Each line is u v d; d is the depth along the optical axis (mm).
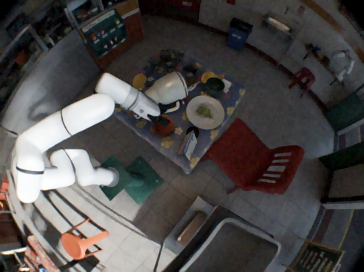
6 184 1197
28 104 1016
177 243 1077
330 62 955
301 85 1800
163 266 1112
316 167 1383
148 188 1361
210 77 805
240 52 1979
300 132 1541
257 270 404
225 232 566
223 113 753
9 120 787
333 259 394
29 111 1077
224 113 752
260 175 879
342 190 900
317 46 954
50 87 1231
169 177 1405
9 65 1353
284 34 1121
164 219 1280
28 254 418
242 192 1346
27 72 797
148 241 1205
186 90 689
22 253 677
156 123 478
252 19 1463
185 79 849
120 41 1638
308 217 1182
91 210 1285
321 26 676
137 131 749
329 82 1238
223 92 819
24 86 827
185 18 2204
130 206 1316
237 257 518
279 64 1850
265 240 461
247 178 967
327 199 1087
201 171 1420
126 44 1909
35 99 1093
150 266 1108
